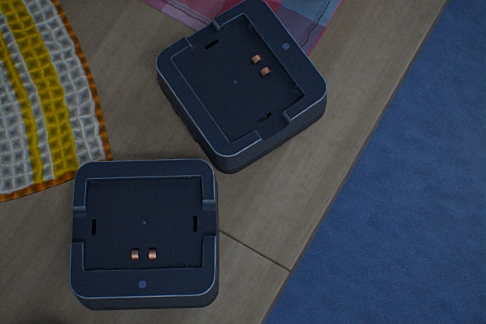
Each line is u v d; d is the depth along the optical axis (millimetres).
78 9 653
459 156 1413
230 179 608
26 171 607
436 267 1352
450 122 1432
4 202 603
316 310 1331
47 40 640
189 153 614
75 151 612
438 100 1445
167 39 644
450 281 1345
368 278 1347
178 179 576
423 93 1450
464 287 1342
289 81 599
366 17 649
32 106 619
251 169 610
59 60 634
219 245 592
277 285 583
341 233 1371
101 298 545
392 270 1351
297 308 1333
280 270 586
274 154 614
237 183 607
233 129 589
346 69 635
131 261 559
